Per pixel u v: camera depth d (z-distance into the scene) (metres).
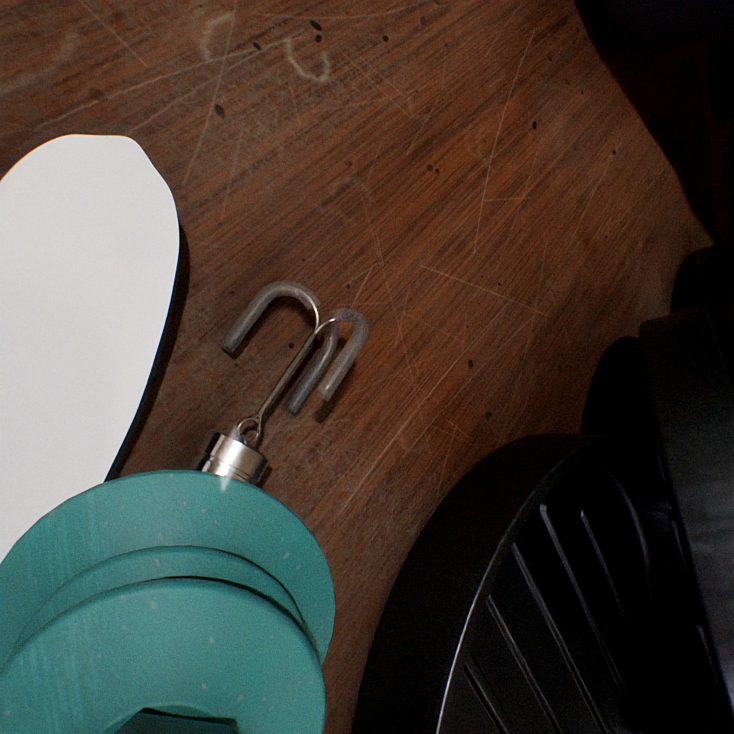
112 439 0.082
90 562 0.057
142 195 0.081
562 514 0.163
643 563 0.193
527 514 0.121
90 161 0.076
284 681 0.052
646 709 0.192
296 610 0.059
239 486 0.062
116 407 0.082
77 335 0.077
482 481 0.133
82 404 0.079
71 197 0.075
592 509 0.174
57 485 0.078
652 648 0.195
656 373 0.143
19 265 0.072
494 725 0.141
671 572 0.189
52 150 0.073
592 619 0.170
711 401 0.132
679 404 0.135
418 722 0.105
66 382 0.077
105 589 0.053
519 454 0.139
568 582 0.164
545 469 0.129
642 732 0.190
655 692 0.192
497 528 0.118
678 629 0.191
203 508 0.060
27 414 0.074
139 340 0.083
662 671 0.192
